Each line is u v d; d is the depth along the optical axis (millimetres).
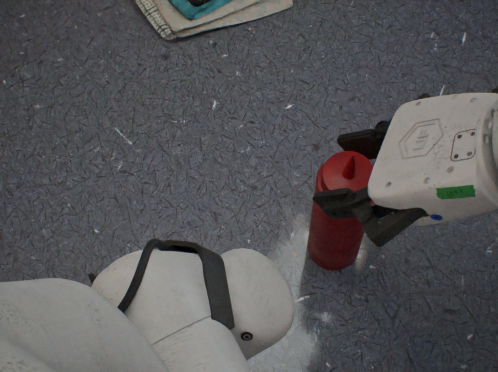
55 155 927
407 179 625
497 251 879
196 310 522
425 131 644
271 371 826
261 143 933
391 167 644
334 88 963
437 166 611
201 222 893
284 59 980
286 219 894
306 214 897
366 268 871
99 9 1011
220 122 944
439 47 987
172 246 583
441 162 610
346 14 1007
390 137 668
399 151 649
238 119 946
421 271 870
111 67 975
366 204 674
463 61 979
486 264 873
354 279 866
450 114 636
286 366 828
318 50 985
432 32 997
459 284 864
